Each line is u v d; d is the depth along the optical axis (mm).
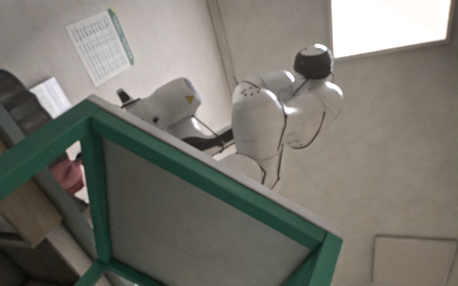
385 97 1874
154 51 1521
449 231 2368
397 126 1969
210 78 1956
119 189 498
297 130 722
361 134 2093
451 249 2439
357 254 2908
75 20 1156
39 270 1014
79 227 695
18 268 1067
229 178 392
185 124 821
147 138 385
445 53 1611
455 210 2227
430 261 2603
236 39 1949
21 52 1013
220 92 2075
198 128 838
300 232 388
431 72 1695
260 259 494
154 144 384
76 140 377
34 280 1088
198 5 1759
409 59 1691
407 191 2265
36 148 330
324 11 1677
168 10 1563
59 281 1017
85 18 1188
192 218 483
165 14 1549
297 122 710
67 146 367
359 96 1926
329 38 1761
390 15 1560
